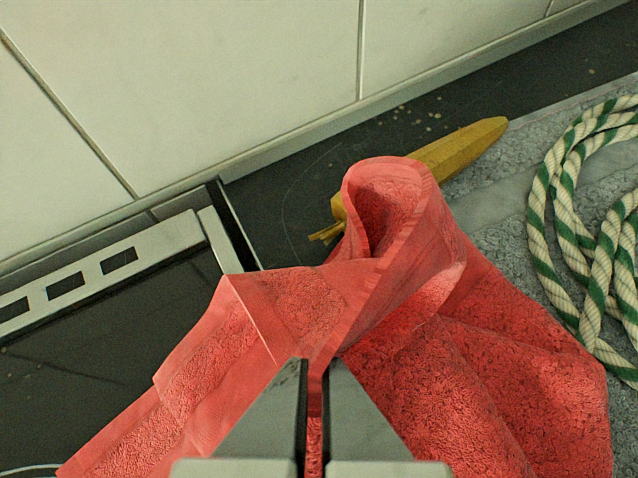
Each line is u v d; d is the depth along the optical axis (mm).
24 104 174
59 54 165
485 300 201
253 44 204
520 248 229
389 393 166
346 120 280
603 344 195
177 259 228
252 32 198
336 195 230
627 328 194
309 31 213
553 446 169
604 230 216
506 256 228
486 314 199
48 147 196
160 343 209
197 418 166
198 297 218
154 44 180
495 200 244
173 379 182
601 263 204
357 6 214
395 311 163
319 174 266
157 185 250
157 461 176
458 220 240
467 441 154
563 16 307
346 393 104
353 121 281
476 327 191
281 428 92
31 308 215
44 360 209
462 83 292
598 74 287
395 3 224
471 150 235
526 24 294
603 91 275
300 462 94
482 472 149
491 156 258
